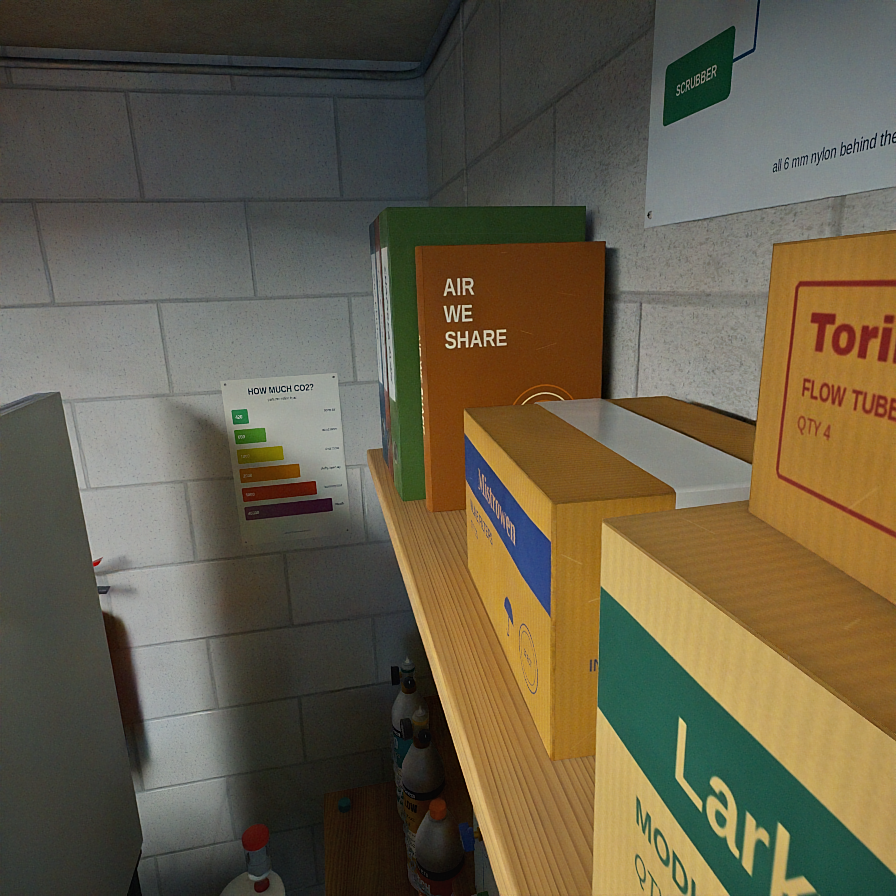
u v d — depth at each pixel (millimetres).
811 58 335
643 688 158
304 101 1320
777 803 113
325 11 1086
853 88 311
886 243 119
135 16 1086
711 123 419
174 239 1333
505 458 320
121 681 1541
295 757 1688
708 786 133
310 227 1380
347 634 1632
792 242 147
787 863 112
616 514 251
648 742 158
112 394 1381
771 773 114
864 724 95
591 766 273
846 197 323
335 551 1571
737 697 122
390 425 656
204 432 1439
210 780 1653
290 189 1354
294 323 1422
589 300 557
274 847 1741
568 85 639
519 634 315
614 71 545
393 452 643
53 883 856
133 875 1179
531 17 722
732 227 410
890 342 119
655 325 512
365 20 1128
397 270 560
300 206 1366
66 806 912
